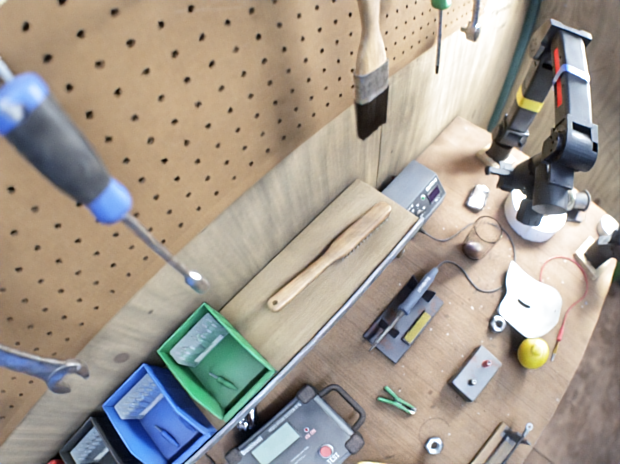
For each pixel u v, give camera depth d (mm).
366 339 611
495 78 1001
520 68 1089
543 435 1100
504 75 1098
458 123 854
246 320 498
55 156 121
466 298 621
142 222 267
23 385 240
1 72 107
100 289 270
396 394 557
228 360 467
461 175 765
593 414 1071
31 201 172
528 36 916
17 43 107
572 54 337
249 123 292
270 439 477
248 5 204
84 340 286
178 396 416
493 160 751
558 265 615
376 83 308
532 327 533
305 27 258
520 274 615
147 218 269
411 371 573
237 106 268
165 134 231
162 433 413
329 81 336
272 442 474
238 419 423
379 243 528
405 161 765
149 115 209
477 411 514
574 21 735
